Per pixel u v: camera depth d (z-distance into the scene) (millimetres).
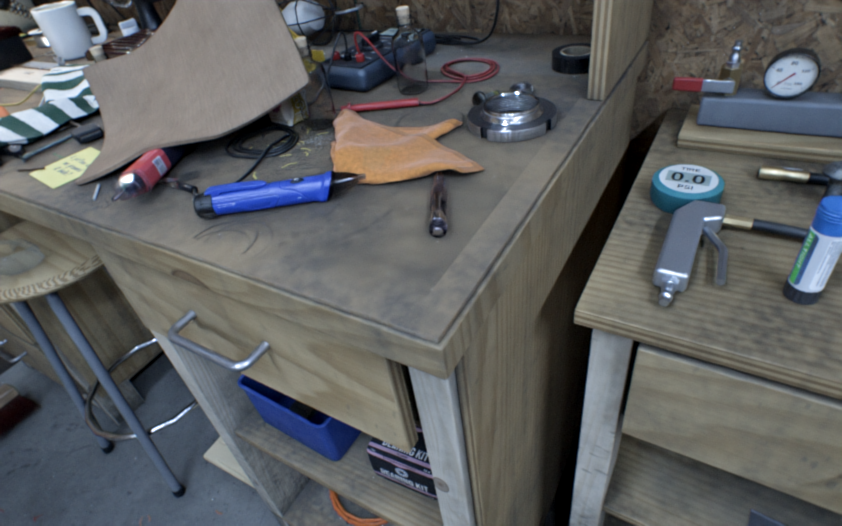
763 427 436
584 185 605
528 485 742
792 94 597
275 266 409
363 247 413
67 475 1335
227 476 1271
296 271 400
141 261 500
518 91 604
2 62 975
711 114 648
